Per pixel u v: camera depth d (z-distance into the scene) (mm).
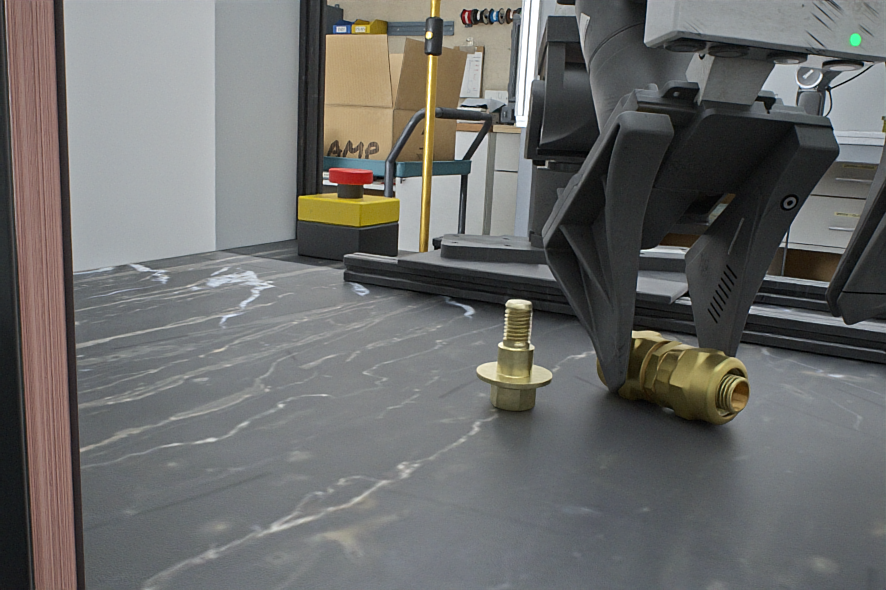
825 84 1893
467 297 587
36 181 100
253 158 773
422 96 2029
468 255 601
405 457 302
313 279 635
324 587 215
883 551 250
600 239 376
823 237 2781
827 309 612
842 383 428
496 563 231
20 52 94
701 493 284
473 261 595
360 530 246
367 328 491
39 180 101
